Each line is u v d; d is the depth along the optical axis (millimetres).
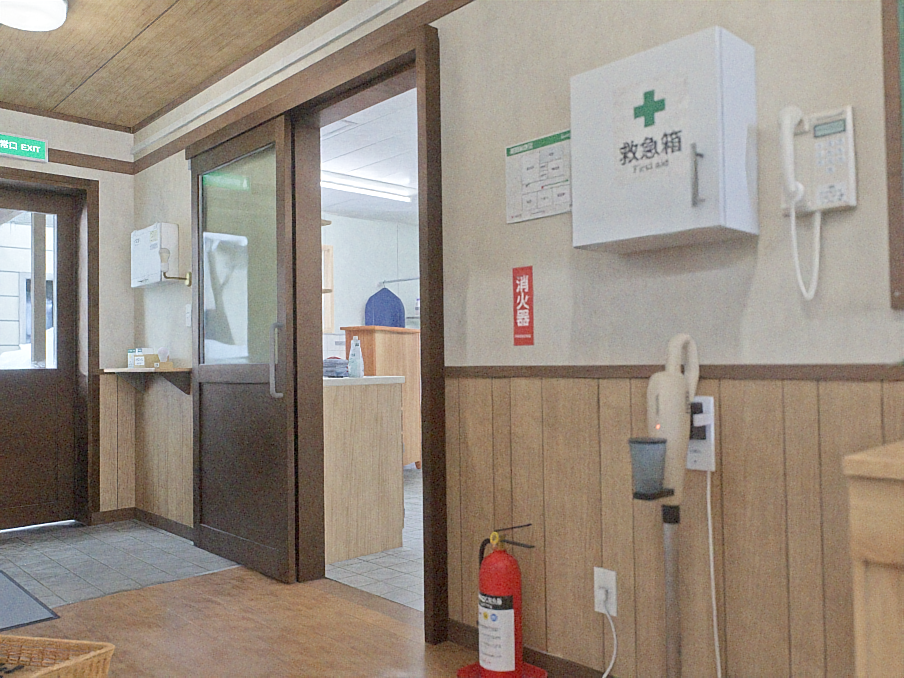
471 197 2412
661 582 1900
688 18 1855
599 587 2029
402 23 2663
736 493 1757
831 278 1605
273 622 2669
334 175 5718
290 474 3132
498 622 2075
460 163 2450
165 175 4205
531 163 2220
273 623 2659
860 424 1562
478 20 2394
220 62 3581
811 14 1639
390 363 5836
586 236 1847
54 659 2260
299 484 3156
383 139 4865
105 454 4397
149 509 4344
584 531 2077
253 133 3353
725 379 1779
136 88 3902
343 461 3498
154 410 4299
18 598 2971
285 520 3131
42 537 4048
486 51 2366
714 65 1604
